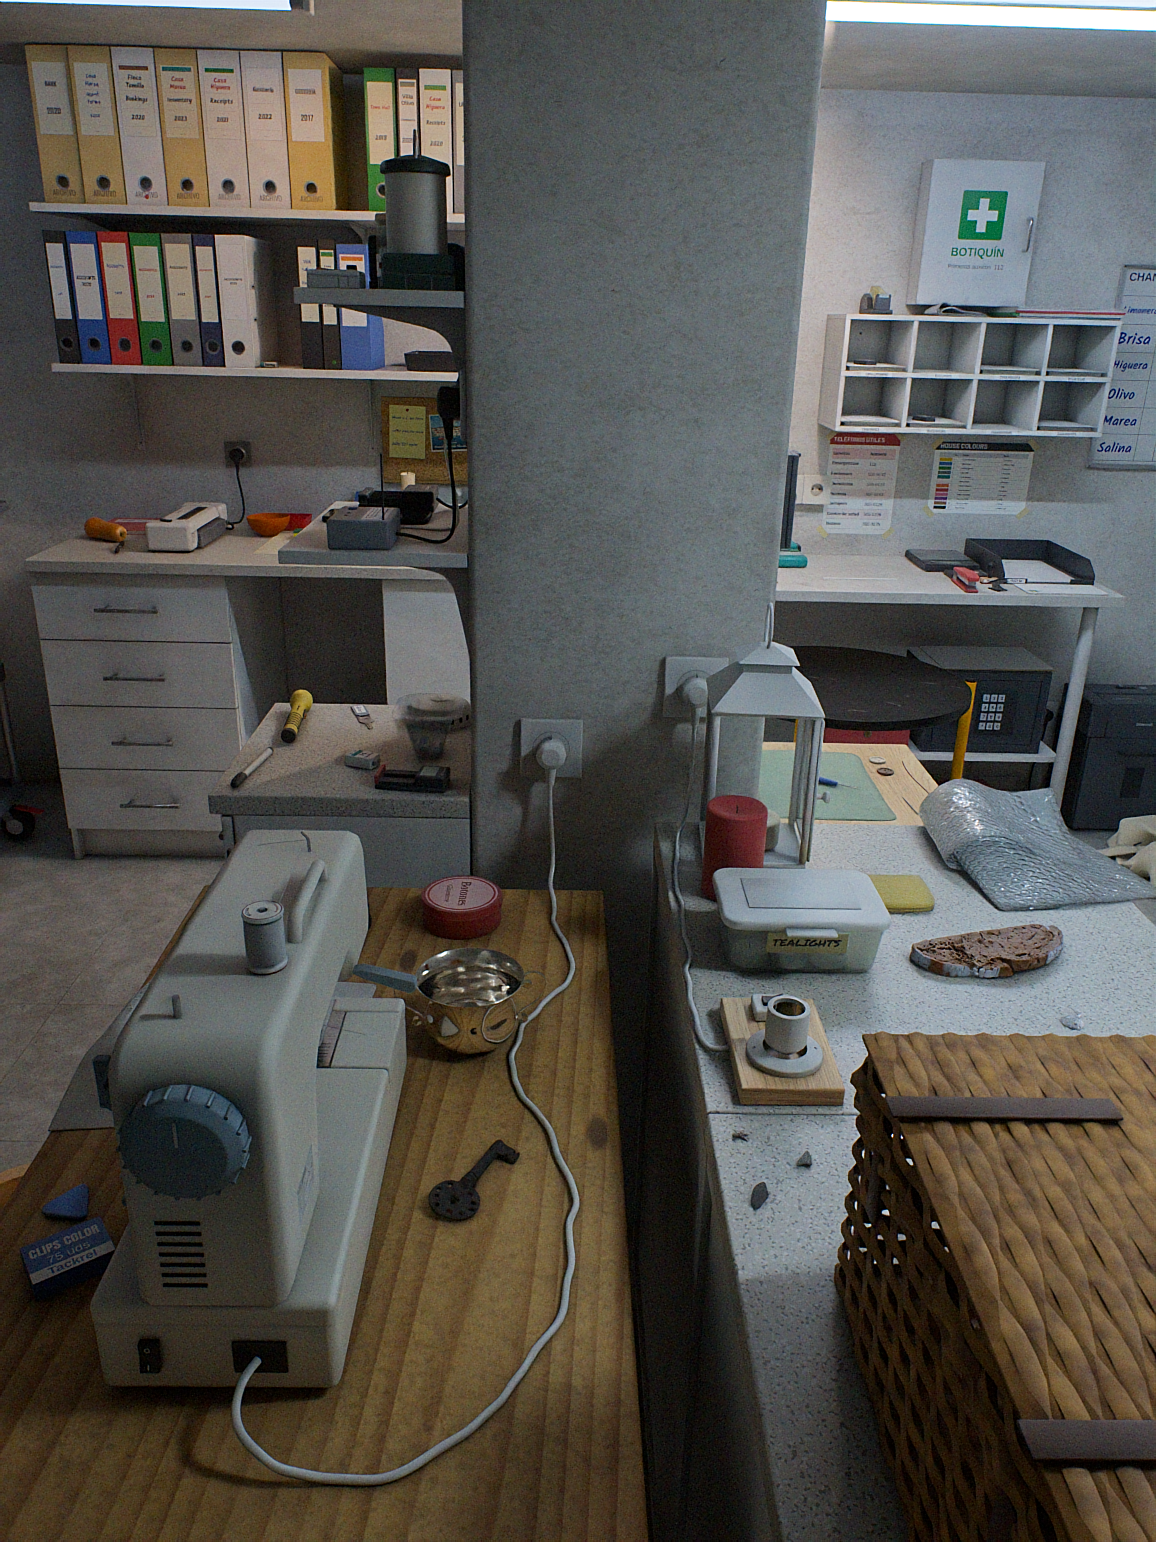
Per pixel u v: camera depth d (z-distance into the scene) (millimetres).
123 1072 725
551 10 1245
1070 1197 611
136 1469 771
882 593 3067
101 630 2992
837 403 3136
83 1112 1105
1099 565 3554
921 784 1807
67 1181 1021
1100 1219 596
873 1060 720
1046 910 1325
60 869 3190
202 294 2948
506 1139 1086
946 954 1201
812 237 3203
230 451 3367
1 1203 1898
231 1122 711
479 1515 747
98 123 2813
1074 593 3085
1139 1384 503
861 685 2779
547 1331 876
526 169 1301
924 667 2935
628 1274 939
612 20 1249
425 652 3025
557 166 1300
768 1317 778
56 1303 897
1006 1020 1115
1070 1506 452
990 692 3295
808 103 1281
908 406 3366
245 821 1592
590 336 1367
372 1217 959
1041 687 3298
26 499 3437
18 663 3622
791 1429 700
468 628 1597
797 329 1371
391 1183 1028
